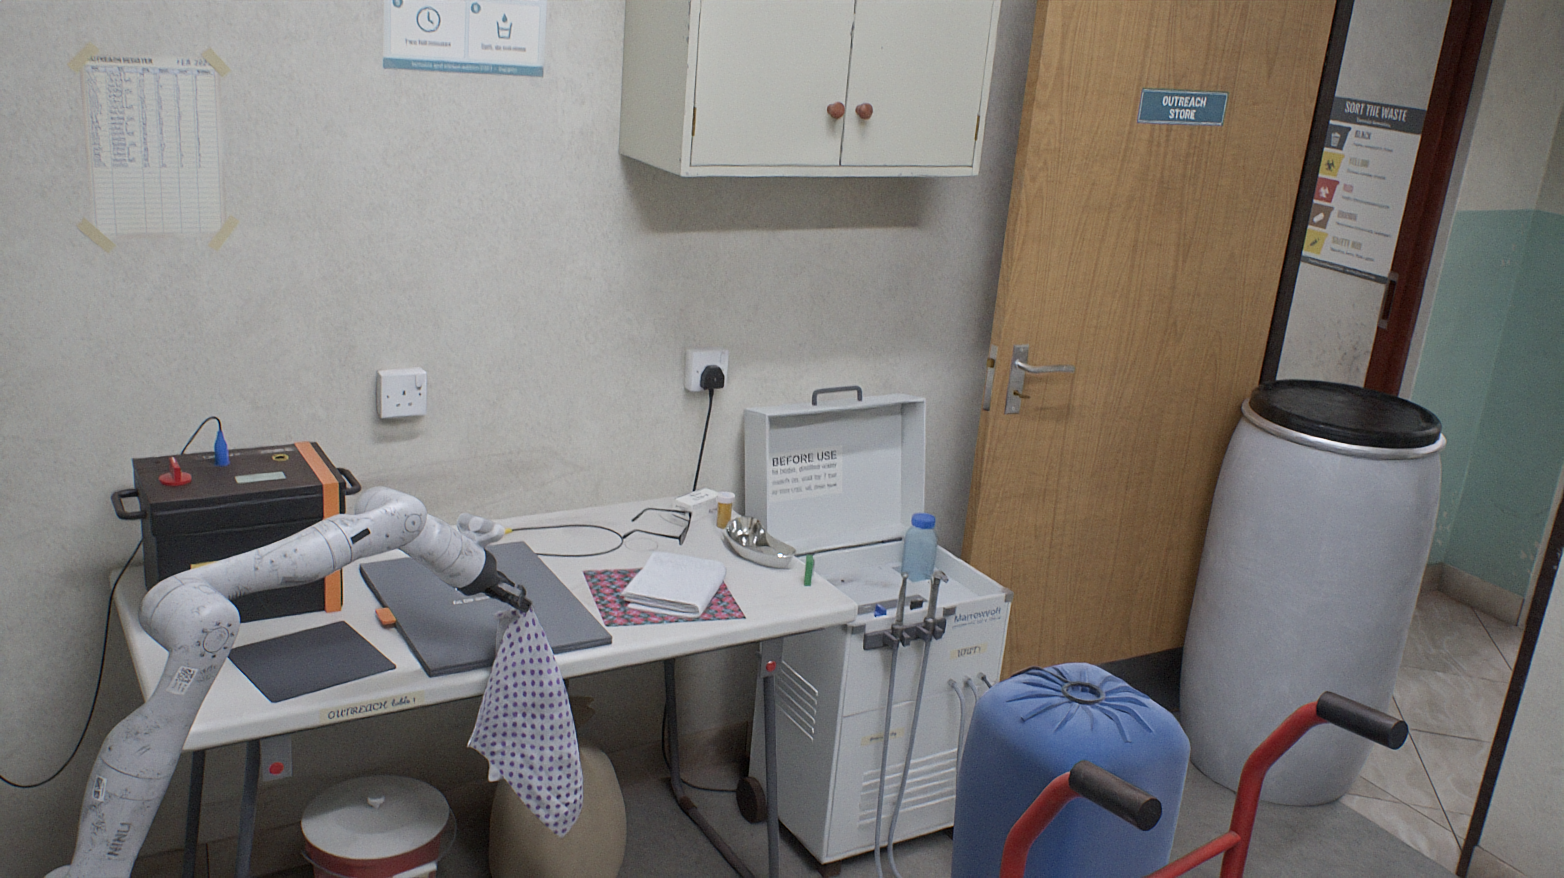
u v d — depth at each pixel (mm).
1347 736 3298
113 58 2229
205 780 2704
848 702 2816
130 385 2401
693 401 2996
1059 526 3334
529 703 2270
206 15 2278
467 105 2543
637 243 2808
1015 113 3191
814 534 3162
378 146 2486
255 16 2315
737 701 3331
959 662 2944
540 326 2758
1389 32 4721
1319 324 5073
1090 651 3533
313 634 2289
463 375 2708
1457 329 4348
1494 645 4373
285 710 2074
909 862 3046
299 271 2485
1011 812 1546
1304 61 3227
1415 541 3164
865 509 3225
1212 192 3221
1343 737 3295
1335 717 1469
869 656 2805
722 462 3086
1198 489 3531
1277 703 3275
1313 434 3124
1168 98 3065
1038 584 3364
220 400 2487
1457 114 4083
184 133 2316
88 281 2315
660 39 2521
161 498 2183
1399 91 4710
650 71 2568
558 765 2298
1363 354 4927
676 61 2476
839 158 2674
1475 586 4631
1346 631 3191
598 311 2812
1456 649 4321
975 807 1599
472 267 2647
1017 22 3112
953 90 2750
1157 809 1251
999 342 3067
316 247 2487
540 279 2726
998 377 3091
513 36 2544
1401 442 3089
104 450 2414
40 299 2287
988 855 1595
